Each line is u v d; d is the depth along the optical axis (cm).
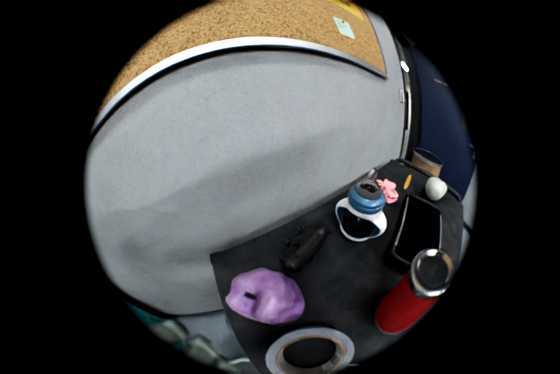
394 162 45.8
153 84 10.5
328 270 20.0
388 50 24.6
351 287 16.1
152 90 11.0
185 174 21.6
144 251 21.4
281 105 24.0
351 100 30.5
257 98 21.4
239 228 33.4
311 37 16.1
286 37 14.9
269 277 11.7
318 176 37.7
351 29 15.6
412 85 68.8
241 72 17.5
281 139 27.6
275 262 23.3
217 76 16.1
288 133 27.6
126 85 5.6
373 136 42.8
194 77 14.2
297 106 25.4
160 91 12.1
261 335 11.1
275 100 23.0
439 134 63.5
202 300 45.0
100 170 8.3
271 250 25.7
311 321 12.7
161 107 13.8
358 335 7.8
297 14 11.0
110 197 11.9
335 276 18.7
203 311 53.9
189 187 23.0
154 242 22.6
